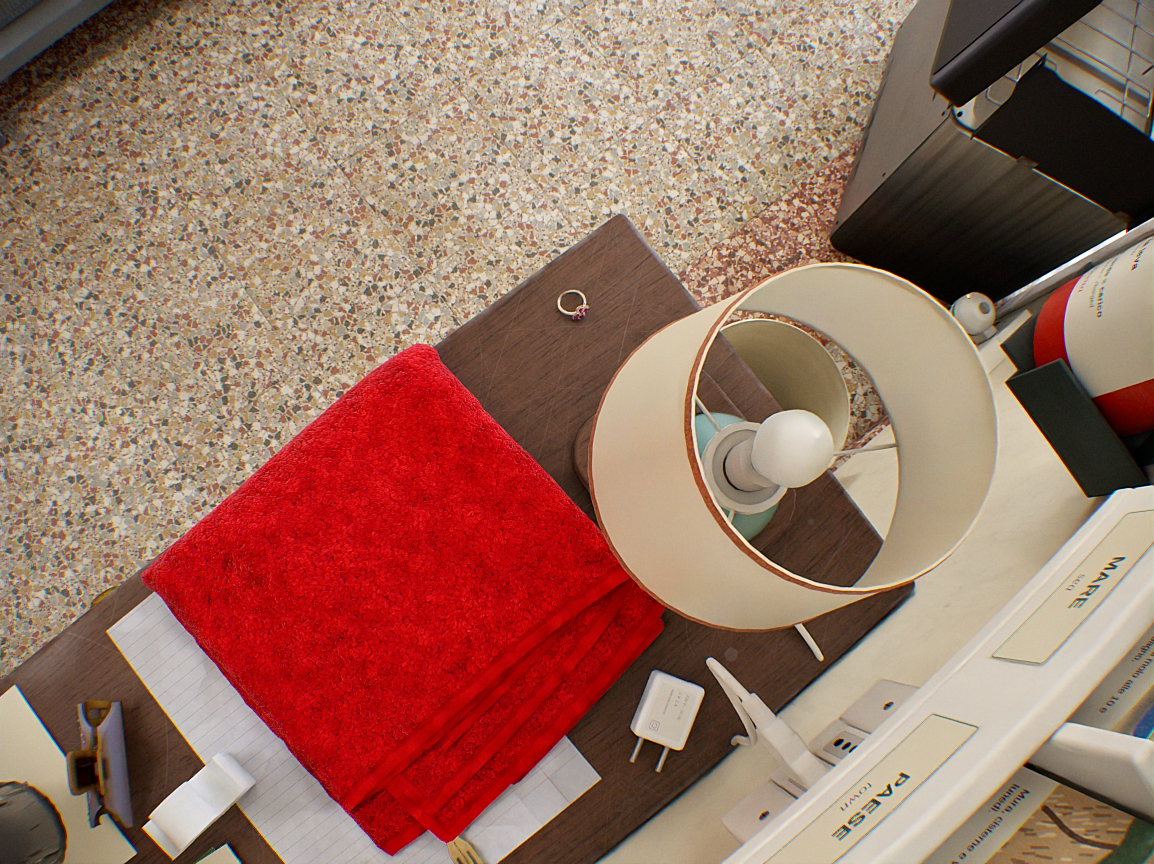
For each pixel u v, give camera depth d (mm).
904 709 329
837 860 265
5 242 1435
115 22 1510
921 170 1201
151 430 1408
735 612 428
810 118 1575
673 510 380
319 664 583
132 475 1395
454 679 582
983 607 535
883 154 1360
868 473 1188
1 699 584
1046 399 521
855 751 328
